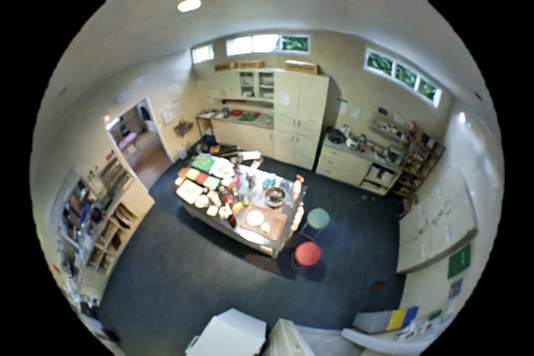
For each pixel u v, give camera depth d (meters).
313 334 1.065
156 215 2.523
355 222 2.382
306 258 1.504
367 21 0.494
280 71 1.972
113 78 1.087
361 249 1.999
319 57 1.881
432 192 1.263
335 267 1.865
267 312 1.435
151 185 3.097
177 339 0.777
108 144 1.595
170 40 1.116
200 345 0.531
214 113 3.558
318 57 1.889
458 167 0.745
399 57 1.039
